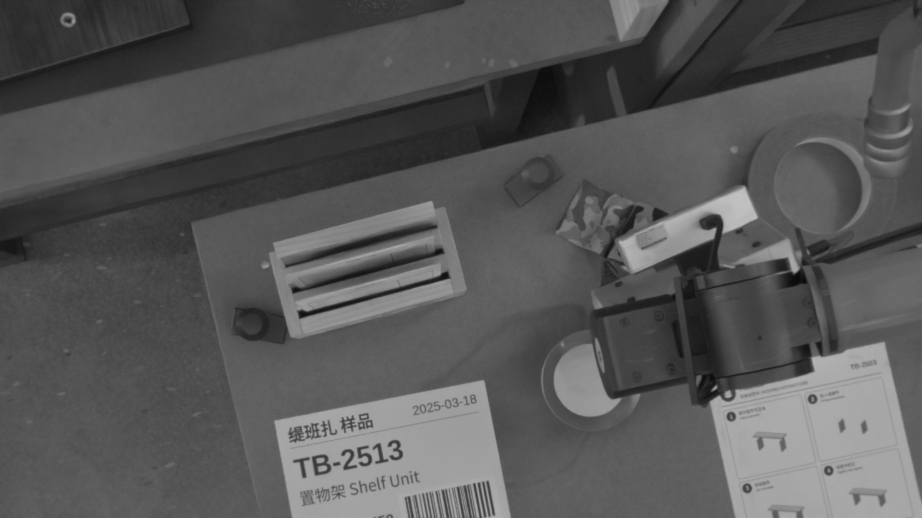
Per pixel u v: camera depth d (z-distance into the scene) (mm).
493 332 1270
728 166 1283
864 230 1255
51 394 2033
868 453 1268
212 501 2027
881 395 1271
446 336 1269
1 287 2042
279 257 1133
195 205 2055
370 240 1186
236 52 1259
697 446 1266
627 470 1264
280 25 1261
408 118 1877
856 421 1269
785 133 1260
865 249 965
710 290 931
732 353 925
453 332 1269
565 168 1281
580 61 1745
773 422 1268
